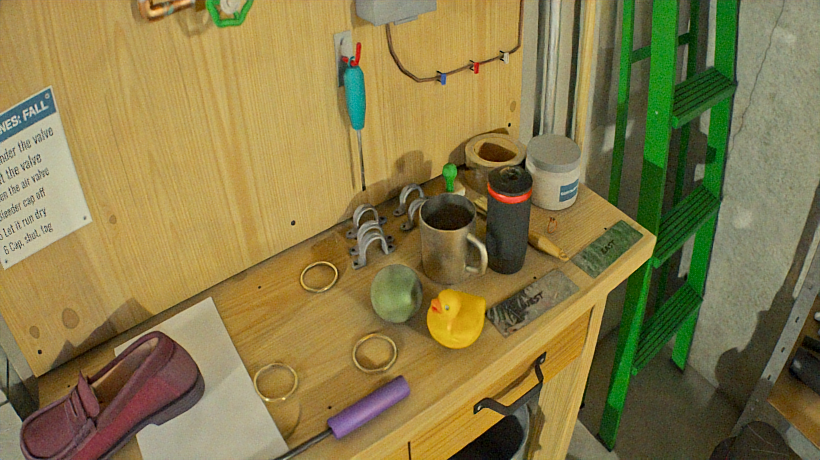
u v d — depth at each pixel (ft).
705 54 4.227
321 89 2.417
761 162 4.047
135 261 2.185
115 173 1.965
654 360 5.657
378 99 2.632
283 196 2.544
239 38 2.069
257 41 2.124
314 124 2.477
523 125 3.459
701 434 4.846
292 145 2.454
